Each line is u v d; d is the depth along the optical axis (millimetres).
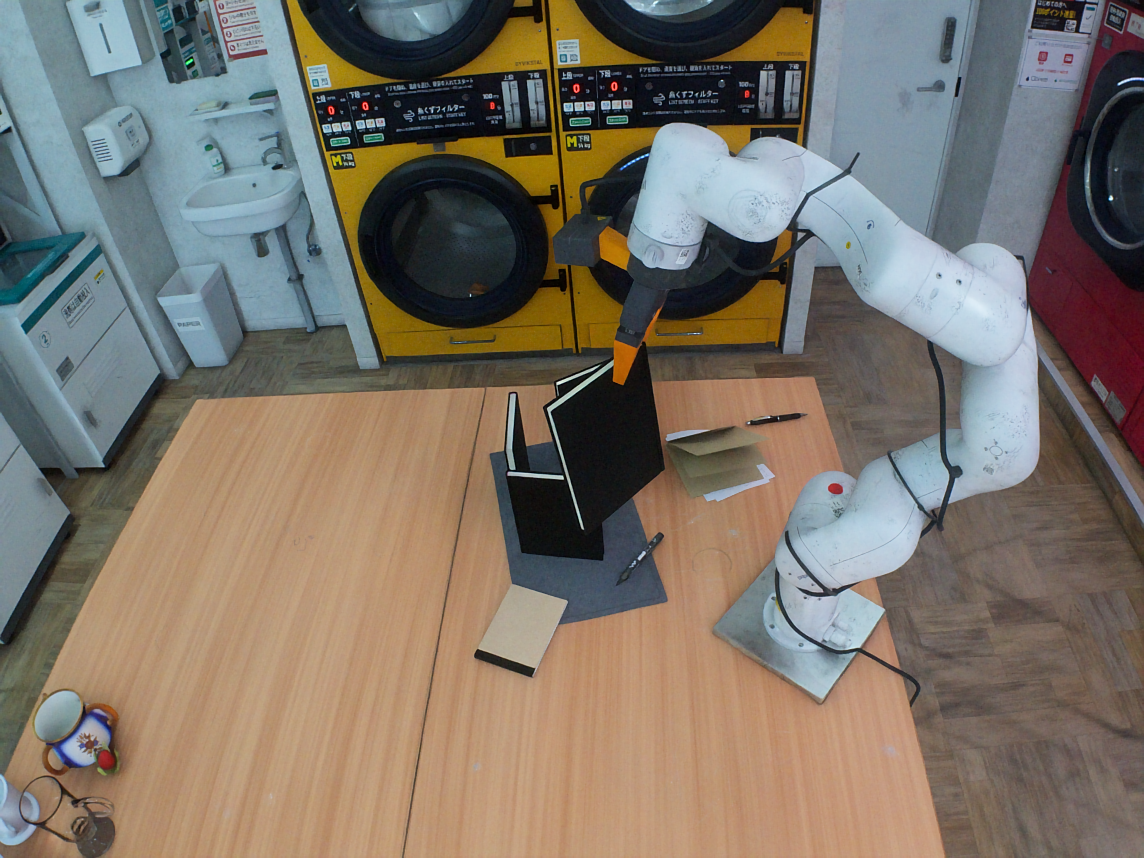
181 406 2979
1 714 1898
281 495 1468
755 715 1070
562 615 1222
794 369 2905
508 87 2269
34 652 2072
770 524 1341
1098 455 2344
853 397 2761
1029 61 2351
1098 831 1520
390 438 1577
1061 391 2575
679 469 1456
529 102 2303
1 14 2004
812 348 3001
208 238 3032
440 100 2301
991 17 2505
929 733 1776
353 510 1427
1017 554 2167
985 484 763
